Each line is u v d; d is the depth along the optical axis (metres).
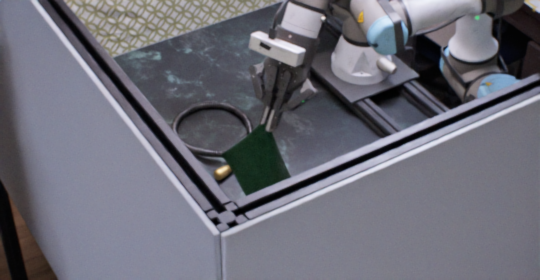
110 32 2.094
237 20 2.254
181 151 0.924
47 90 1.215
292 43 1.547
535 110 1.000
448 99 3.237
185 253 0.929
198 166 0.907
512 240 1.134
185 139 1.916
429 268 1.061
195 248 0.896
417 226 0.998
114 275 1.234
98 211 1.190
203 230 0.858
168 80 2.069
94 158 1.118
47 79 1.195
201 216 0.855
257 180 1.651
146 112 0.971
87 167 1.163
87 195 1.214
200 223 0.858
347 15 1.936
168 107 1.996
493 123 0.969
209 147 1.897
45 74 1.195
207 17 2.221
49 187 1.417
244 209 0.869
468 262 1.104
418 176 0.947
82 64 1.034
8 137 1.586
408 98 2.014
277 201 0.871
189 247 0.911
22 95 1.366
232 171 1.843
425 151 0.930
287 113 1.982
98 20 2.059
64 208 1.371
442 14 1.514
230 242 0.844
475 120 0.963
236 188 1.806
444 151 0.948
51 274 2.792
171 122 1.957
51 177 1.379
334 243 0.933
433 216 1.005
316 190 0.882
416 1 1.514
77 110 1.112
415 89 1.998
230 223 0.851
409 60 2.953
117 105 0.979
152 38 2.167
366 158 0.926
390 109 1.995
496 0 1.509
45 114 1.273
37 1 1.135
